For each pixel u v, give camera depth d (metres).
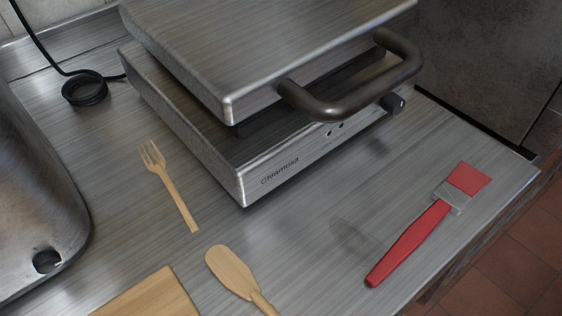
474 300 1.294
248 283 0.408
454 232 0.448
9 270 0.376
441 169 0.506
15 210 0.345
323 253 0.435
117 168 0.519
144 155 0.532
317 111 0.367
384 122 0.562
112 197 0.489
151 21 0.448
